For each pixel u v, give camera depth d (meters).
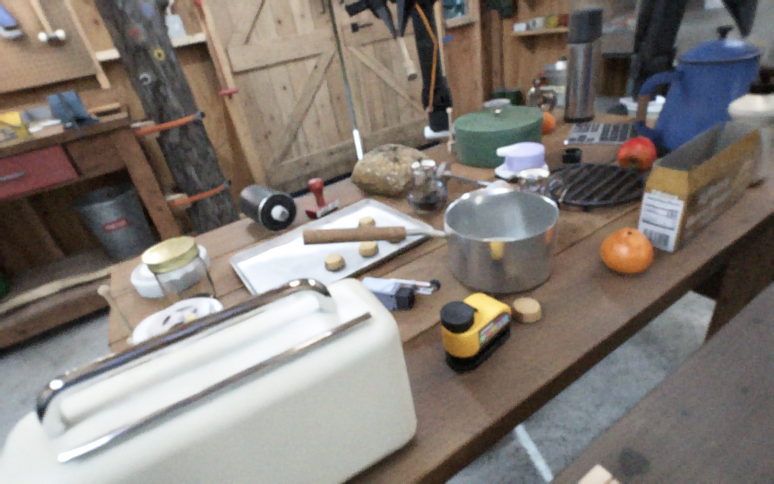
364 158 0.862
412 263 0.608
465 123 0.913
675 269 0.495
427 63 1.035
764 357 0.403
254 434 0.253
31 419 0.250
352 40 2.788
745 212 0.574
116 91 2.140
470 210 0.591
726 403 0.369
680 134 0.735
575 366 0.408
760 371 0.391
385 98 3.097
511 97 3.249
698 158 0.592
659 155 0.790
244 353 0.269
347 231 0.500
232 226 0.850
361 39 2.818
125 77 2.218
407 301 0.505
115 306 0.494
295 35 2.586
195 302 0.399
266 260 0.687
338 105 2.922
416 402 0.393
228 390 0.246
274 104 2.688
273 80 2.632
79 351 1.806
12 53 1.892
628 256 0.480
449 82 3.335
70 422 0.242
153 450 0.227
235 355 0.269
